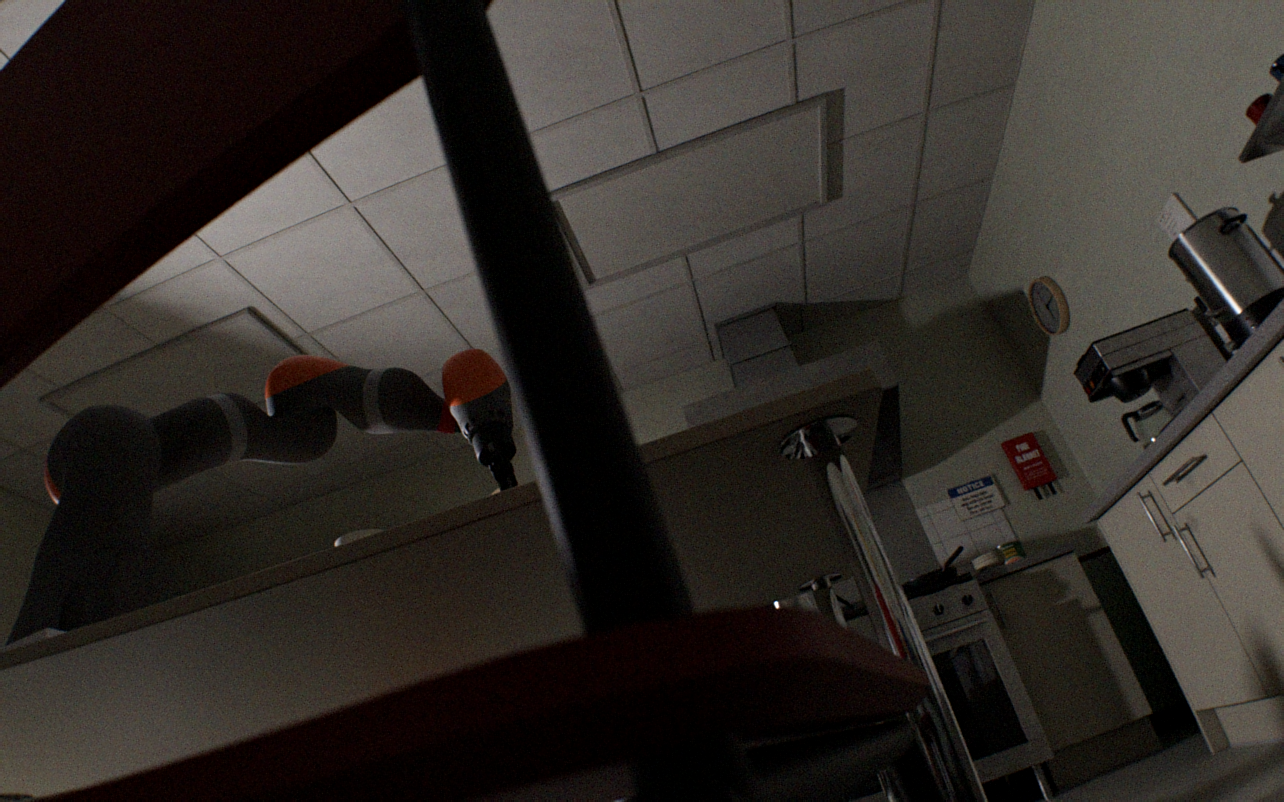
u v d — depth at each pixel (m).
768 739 0.177
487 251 0.145
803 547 1.132
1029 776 3.107
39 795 1.566
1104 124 2.583
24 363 0.246
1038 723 2.587
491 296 0.145
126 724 1.107
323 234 2.876
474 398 1.367
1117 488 2.219
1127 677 2.704
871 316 4.391
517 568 0.880
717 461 0.752
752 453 0.757
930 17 2.692
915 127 3.192
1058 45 2.680
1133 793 2.027
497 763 0.103
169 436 1.237
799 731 0.185
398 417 1.420
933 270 4.241
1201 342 2.320
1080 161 2.825
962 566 3.606
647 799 0.113
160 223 0.216
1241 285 1.729
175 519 4.486
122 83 0.249
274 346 3.344
